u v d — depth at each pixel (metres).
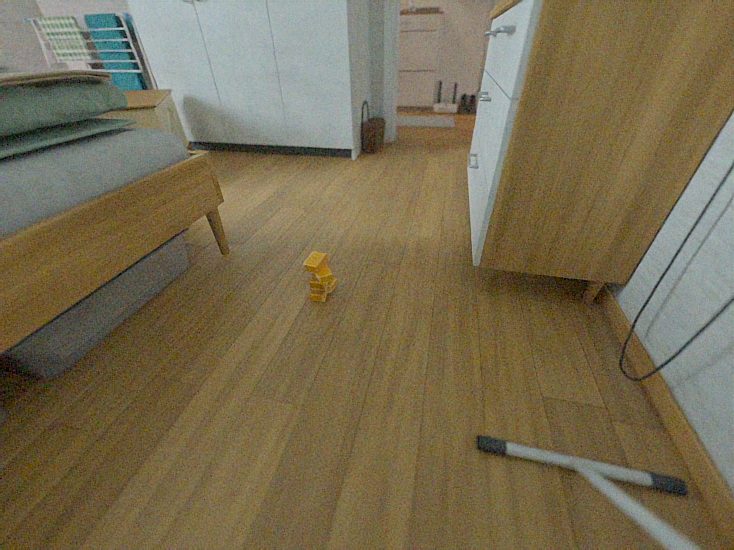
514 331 0.923
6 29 2.553
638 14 0.582
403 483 0.610
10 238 0.613
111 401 0.762
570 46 0.630
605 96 0.663
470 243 1.329
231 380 0.804
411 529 0.552
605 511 0.568
